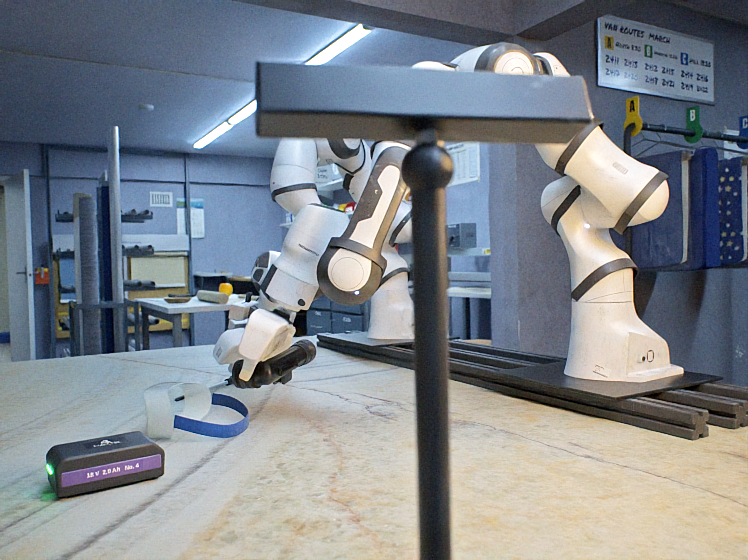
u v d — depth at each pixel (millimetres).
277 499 720
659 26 3123
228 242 7386
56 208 6495
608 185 1091
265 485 766
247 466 840
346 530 633
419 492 316
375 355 1701
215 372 1579
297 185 1516
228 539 618
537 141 334
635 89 3020
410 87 302
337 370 1567
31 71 4040
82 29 3348
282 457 875
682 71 3193
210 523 658
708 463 809
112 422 1095
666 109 3156
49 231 6332
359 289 946
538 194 2737
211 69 4086
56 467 725
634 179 1072
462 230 4054
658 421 956
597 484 744
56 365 1754
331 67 295
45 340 6458
